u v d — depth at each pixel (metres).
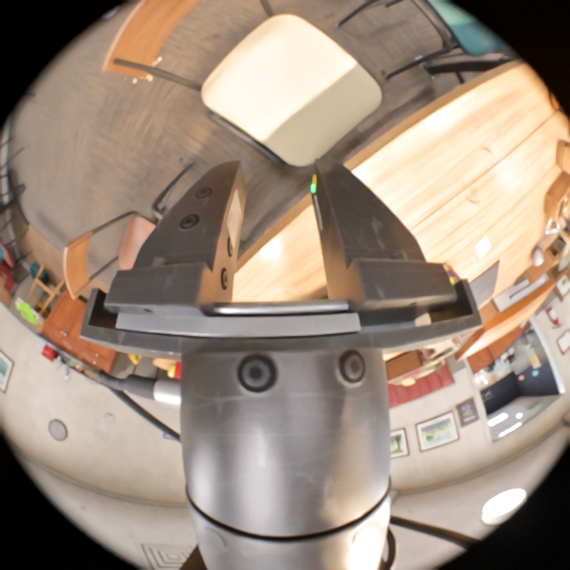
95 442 1.040
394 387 2.611
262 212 1.217
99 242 1.213
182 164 0.923
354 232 0.062
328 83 0.285
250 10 0.256
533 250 0.310
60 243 1.103
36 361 0.881
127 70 0.102
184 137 0.804
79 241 0.326
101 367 1.525
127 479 0.998
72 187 0.781
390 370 1.481
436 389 2.090
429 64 0.402
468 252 0.334
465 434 1.369
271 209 1.205
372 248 0.059
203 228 0.062
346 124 0.373
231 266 0.076
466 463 1.043
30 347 0.866
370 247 0.059
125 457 1.232
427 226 0.292
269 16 0.145
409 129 0.177
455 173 0.211
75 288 0.428
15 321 0.728
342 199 0.071
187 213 0.066
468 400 1.640
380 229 0.064
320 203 0.085
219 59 0.492
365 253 0.058
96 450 0.970
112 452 1.139
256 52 0.221
